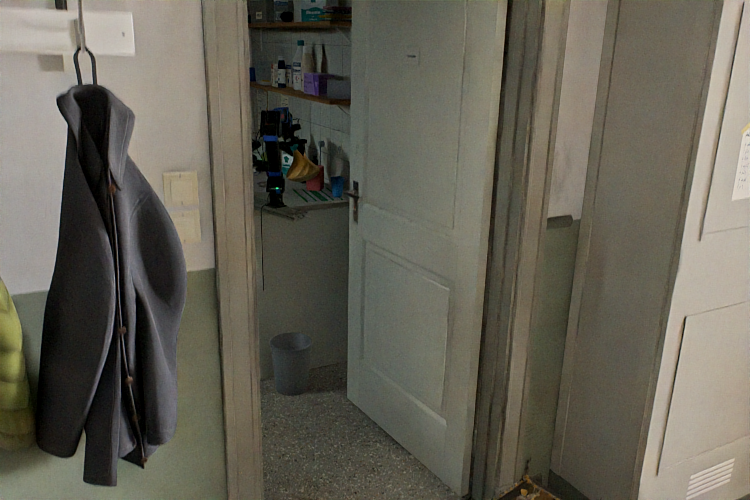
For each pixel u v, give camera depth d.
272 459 2.765
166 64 1.489
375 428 3.005
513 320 2.217
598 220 2.182
